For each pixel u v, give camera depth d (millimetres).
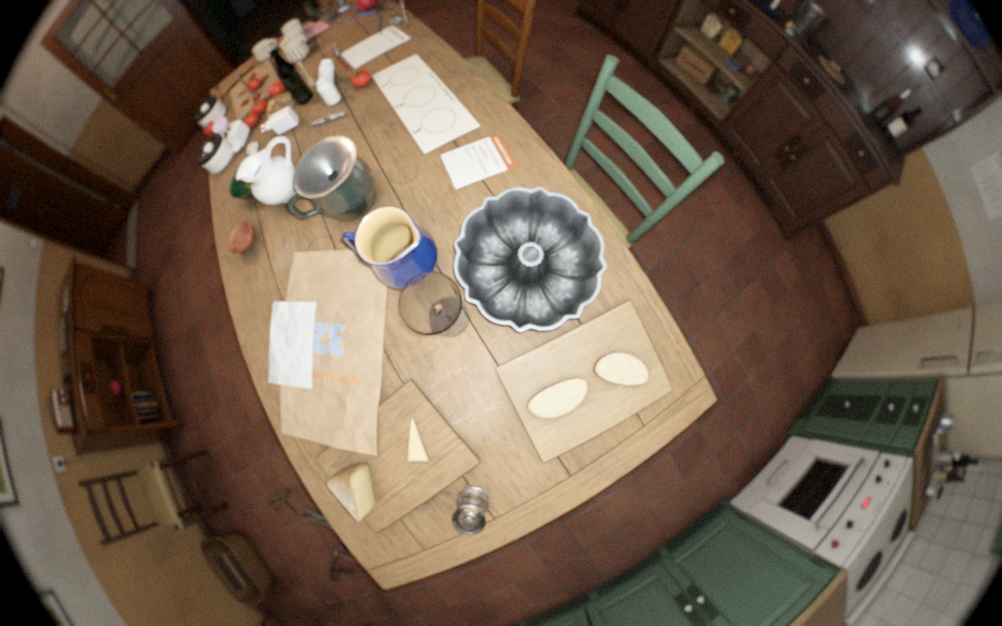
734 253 1439
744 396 1319
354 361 590
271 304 608
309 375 582
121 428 722
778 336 1369
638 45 1546
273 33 1815
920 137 445
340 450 544
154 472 771
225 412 1270
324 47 756
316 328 599
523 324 550
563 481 561
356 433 548
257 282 616
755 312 1389
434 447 551
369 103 697
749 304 1395
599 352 582
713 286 1407
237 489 1196
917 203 648
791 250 1454
